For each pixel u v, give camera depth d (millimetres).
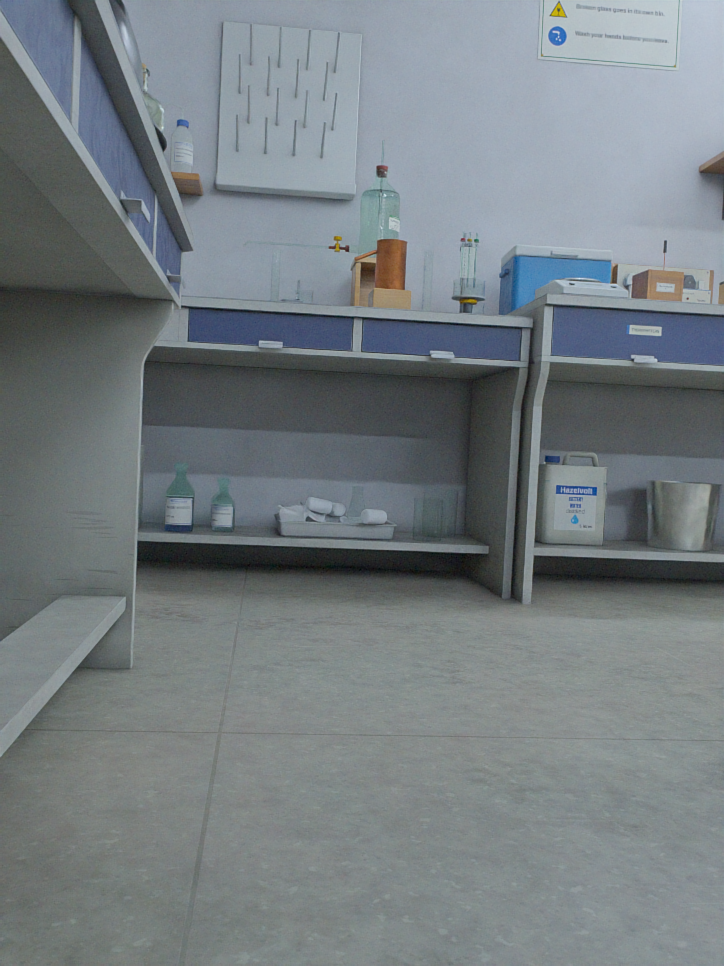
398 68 2882
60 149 732
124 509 1521
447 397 2950
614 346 2328
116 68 821
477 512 2794
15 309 1488
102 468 1514
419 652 1765
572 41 2930
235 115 2828
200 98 2827
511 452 2446
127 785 1026
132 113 934
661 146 2978
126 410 1513
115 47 785
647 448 3025
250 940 720
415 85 2890
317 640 1829
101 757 1110
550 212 2953
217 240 2854
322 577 2694
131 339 1508
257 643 1776
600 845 927
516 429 2444
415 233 2914
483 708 1402
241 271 2866
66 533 1514
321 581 2615
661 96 2970
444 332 2364
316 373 2905
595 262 2698
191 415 2873
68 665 1090
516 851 904
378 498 2945
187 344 2300
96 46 776
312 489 2922
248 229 2861
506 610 2282
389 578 2740
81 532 1516
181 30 2811
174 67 2815
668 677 1659
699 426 3039
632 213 2980
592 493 2771
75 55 717
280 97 2839
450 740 1239
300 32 2835
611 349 2328
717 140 2996
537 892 821
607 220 2973
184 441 2875
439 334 2363
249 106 2775
